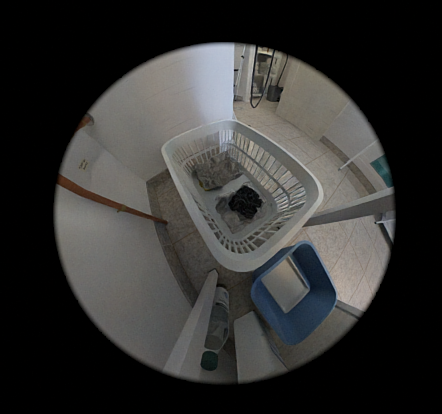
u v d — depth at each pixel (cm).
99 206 14.1
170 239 41.1
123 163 28.4
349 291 25.3
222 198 39.1
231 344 22.3
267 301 30.2
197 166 40.7
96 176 14.7
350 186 48.3
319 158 58.0
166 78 13.7
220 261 15.3
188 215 44.6
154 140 30.1
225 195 38.7
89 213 11.1
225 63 15.0
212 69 16.0
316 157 58.2
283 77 91.2
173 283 26.4
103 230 13.4
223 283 34.4
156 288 19.1
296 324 20.3
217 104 29.5
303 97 48.6
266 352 11.4
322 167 54.3
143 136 25.8
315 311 20.1
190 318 10.9
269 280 33.1
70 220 7.0
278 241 16.1
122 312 8.4
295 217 20.0
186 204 19.0
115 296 9.2
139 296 13.5
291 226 17.6
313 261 26.5
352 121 32.3
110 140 18.4
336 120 42.9
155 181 47.8
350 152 47.8
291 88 50.9
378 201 5.8
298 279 31.8
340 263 31.8
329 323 17.9
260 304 21.5
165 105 21.0
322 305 20.2
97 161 15.5
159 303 16.6
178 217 44.5
